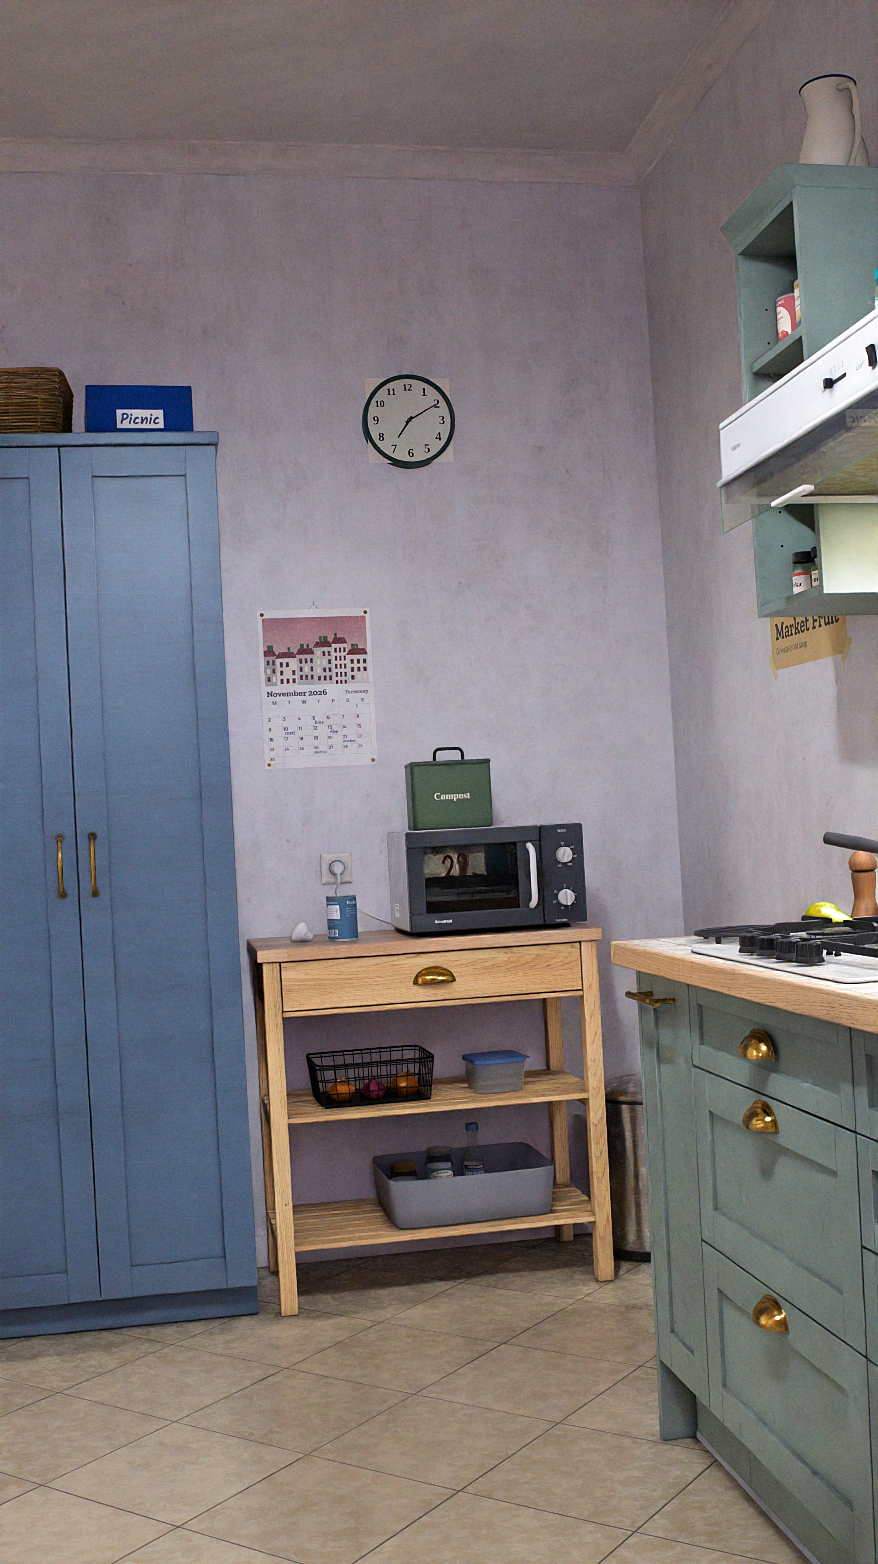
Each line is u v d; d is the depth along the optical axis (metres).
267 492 4.078
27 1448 2.836
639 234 4.298
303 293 4.115
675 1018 2.584
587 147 4.187
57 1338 3.480
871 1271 1.868
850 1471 1.967
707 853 4.037
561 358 4.242
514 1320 3.454
